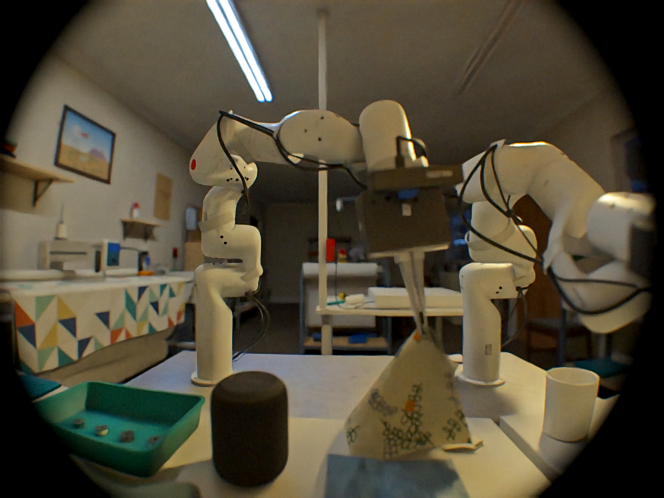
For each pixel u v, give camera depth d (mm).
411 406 387
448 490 300
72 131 1966
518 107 2757
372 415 397
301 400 648
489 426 440
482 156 471
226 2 1545
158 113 2923
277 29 1856
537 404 569
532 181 441
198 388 692
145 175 2908
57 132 1835
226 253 761
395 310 1515
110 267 1535
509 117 2979
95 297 1323
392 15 1723
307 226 7610
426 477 323
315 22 1798
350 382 751
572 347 2618
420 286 409
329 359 936
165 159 3260
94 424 408
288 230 7638
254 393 326
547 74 2170
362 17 1750
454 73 2297
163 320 1898
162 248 3222
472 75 2252
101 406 465
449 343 3638
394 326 4151
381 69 2294
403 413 386
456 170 367
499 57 2044
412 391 391
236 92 2620
